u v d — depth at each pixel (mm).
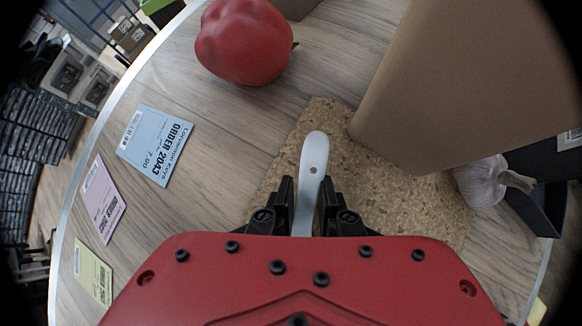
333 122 149
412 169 127
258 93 164
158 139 161
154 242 144
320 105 152
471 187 104
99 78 1015
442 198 130
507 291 106
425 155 102
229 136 158
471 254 122
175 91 174
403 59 55
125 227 149
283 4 163
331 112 151
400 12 180
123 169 162
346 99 157
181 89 174
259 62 117
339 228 74
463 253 123
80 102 961
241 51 105
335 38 173
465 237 122
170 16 1024
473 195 104
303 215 119
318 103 153
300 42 174
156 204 151
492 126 50
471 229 126
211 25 102
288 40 128
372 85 84
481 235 124
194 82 174
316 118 150
